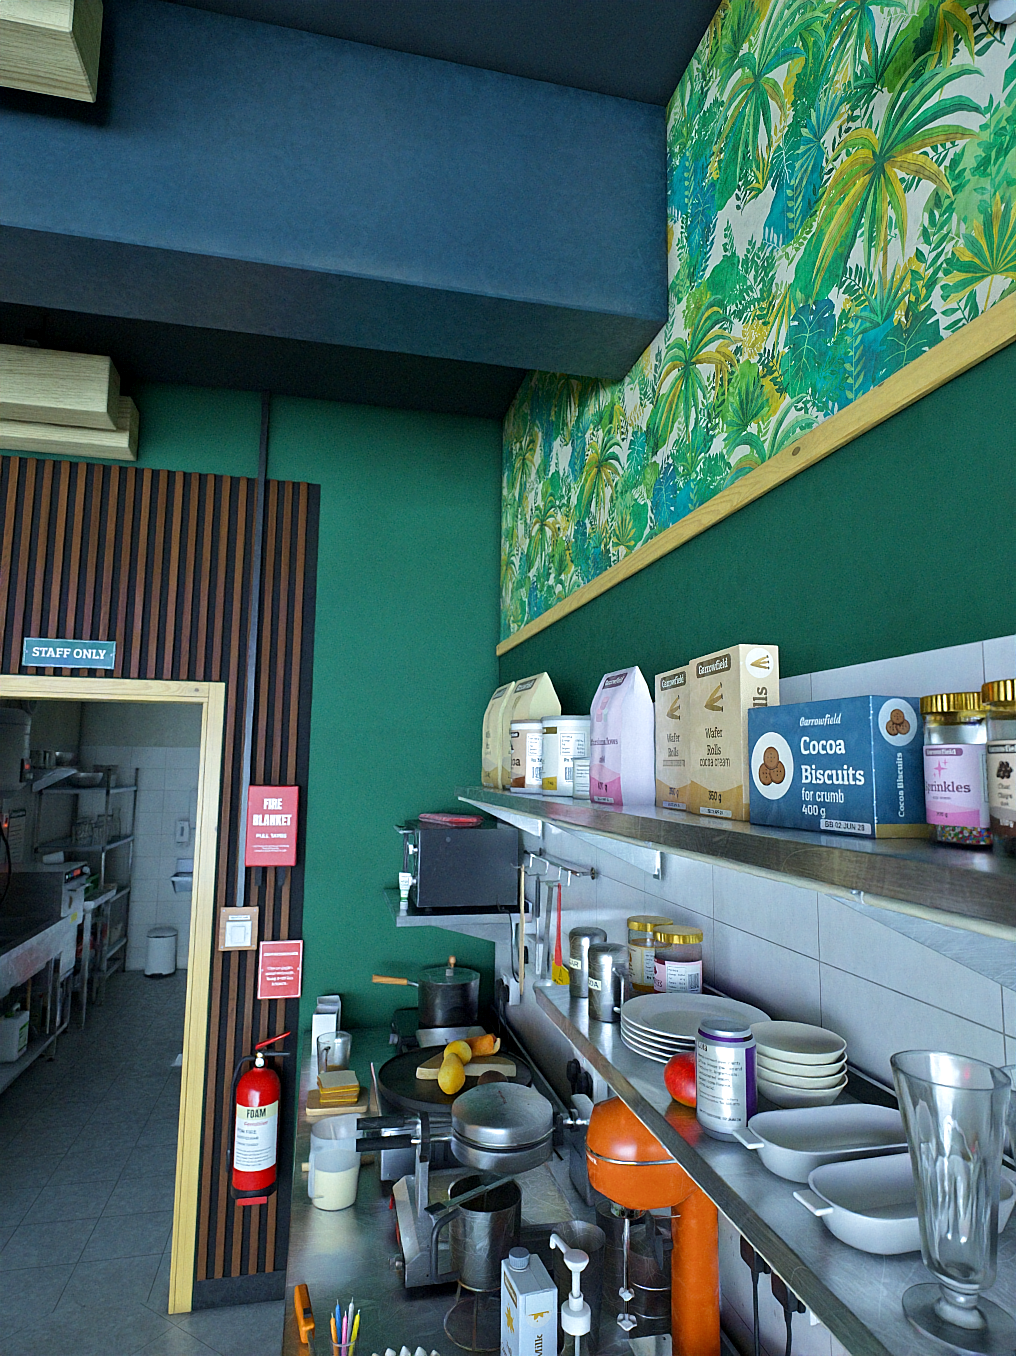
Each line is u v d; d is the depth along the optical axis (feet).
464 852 8.220
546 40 5.100
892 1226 2.090
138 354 9.108
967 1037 2.713
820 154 3.755
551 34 5.058
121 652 9.258
